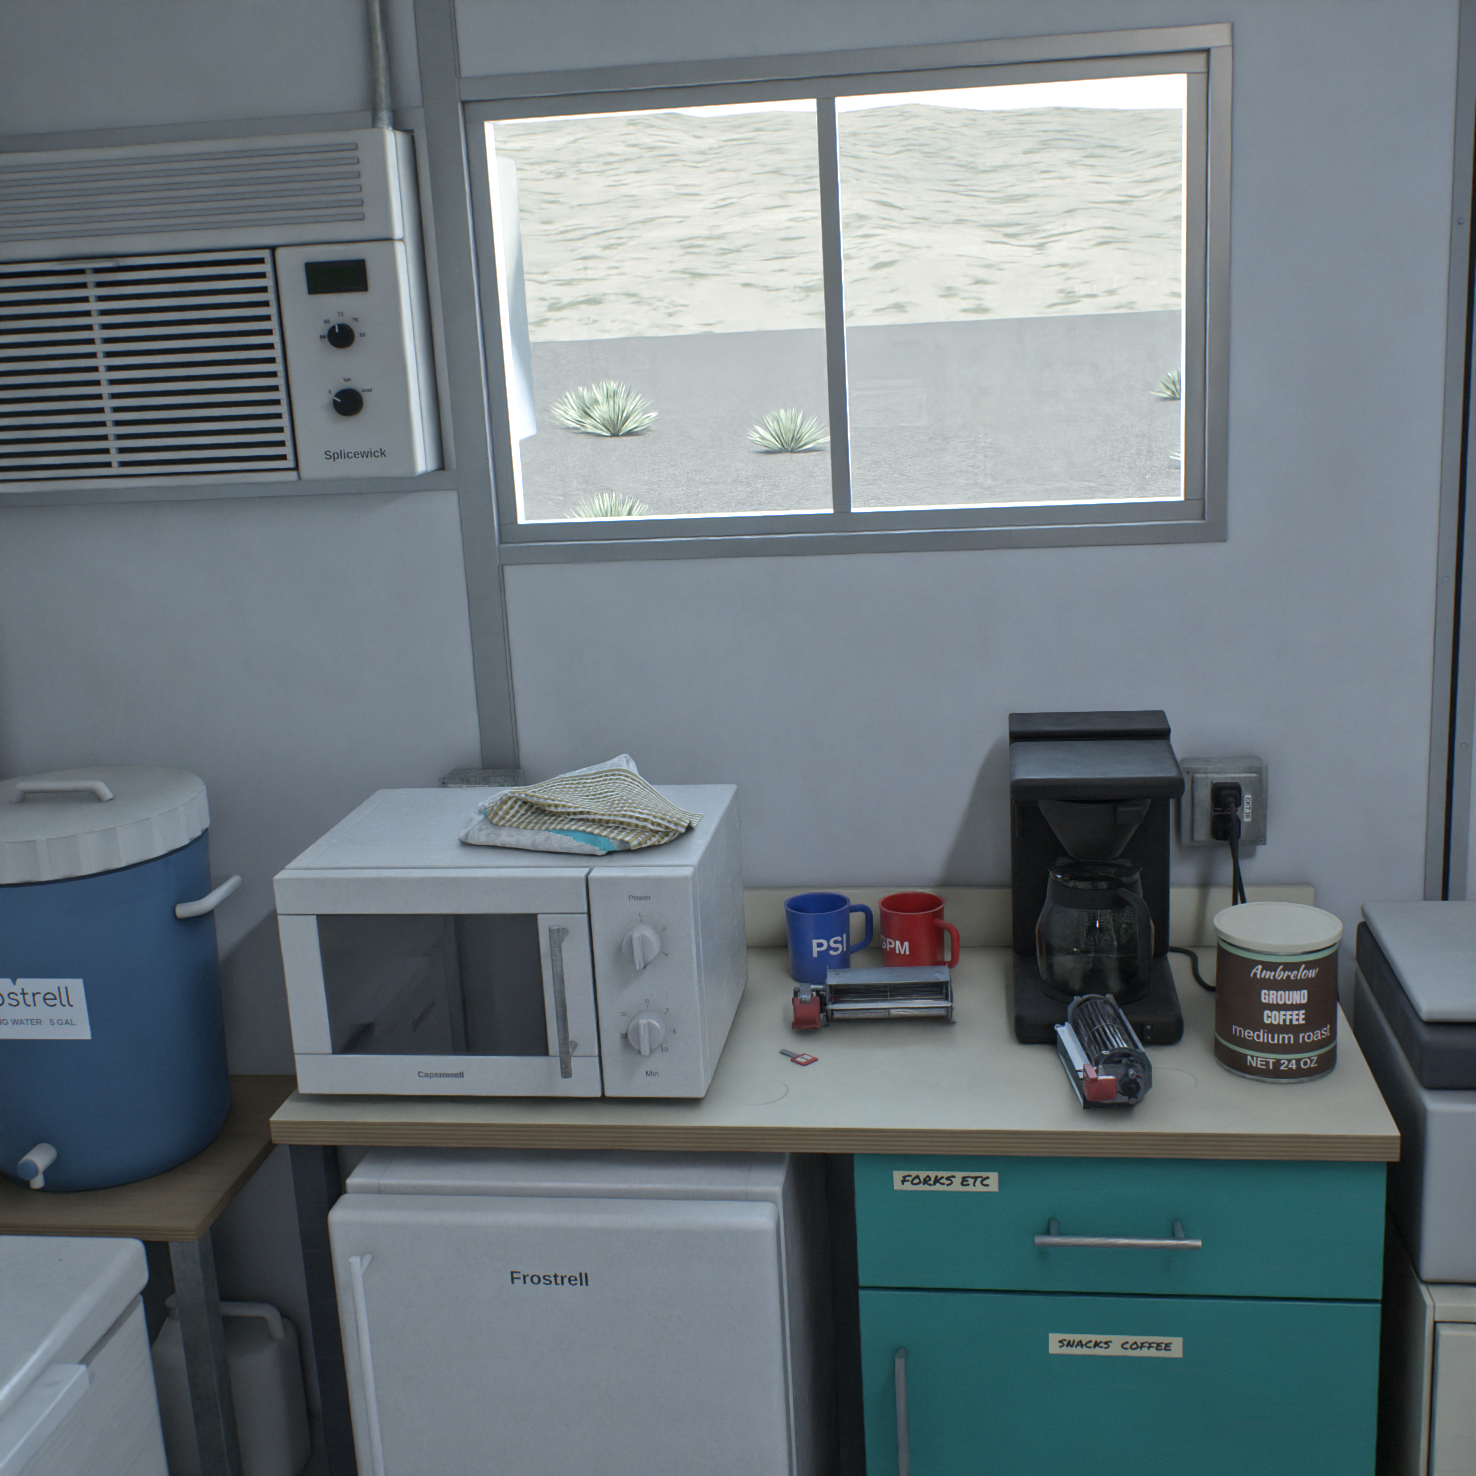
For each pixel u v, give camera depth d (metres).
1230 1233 1.869
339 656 2.399
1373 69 2.055
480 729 2.395
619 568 2.318
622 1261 1.854
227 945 2.528
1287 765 2.265
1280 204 2.103
